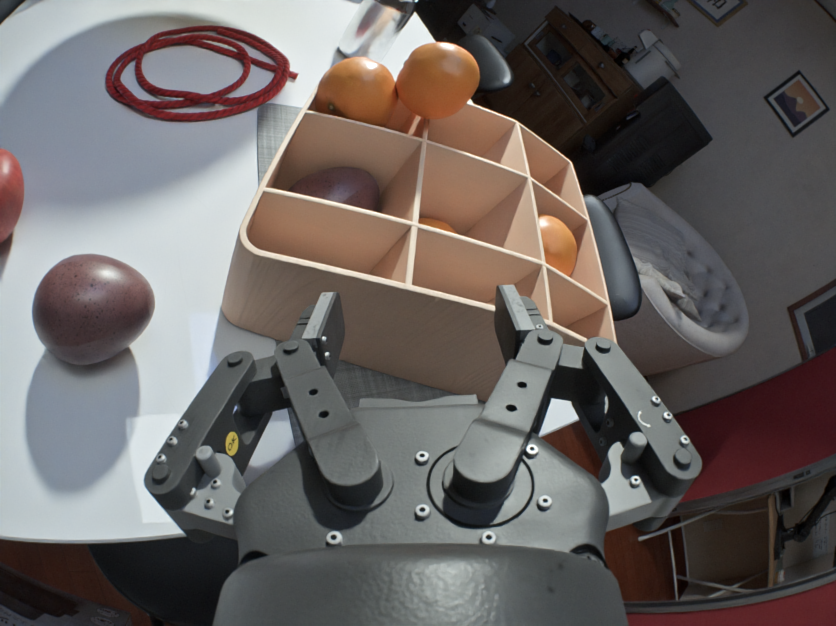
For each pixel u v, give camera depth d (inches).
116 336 5.94
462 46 34.65
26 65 6.63
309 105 8.97
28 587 12.17
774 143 42.68
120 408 6.73
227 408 3.93
